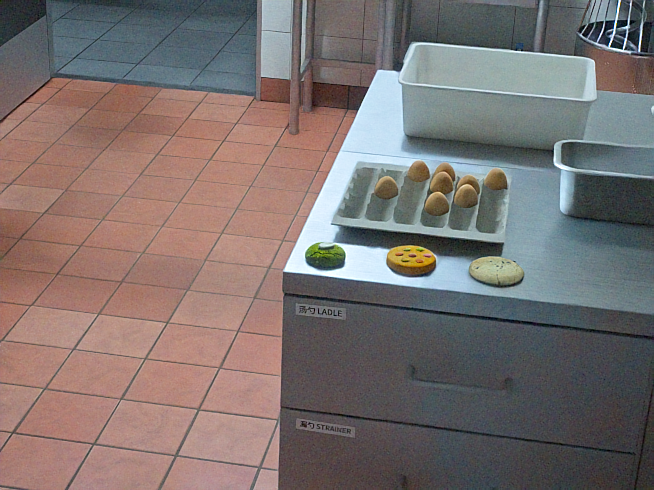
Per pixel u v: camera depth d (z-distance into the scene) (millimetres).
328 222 2185
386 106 2749
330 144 4889
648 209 2206
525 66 2753
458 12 5000
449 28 5034
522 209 2269
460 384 2040
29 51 5153
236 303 3682
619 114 2762
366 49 5132
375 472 2145
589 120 2719
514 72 2762
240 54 5903
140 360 3370
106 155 4687
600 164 2318
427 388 1999
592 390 2002
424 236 2148
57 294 3690
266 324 3577
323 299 2022
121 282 3777
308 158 4744
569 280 2019
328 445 2138
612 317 1941
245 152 4774
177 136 4901
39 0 5203
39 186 4403
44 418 3106
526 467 2086
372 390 2075
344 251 2048
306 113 5197
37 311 3590
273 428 3106
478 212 2183
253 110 5203
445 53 2774
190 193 4400
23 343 3430
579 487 2084
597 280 2023
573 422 2033
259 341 3490
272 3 5120
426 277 2009
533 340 1982
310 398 2104
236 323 3574
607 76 4240
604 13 4657
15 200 4285
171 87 5421
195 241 4050
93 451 2988
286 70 5232
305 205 4347
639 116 2756
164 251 3977
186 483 2889
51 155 4668
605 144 2306
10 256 3902
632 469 2052
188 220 4194
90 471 2916
